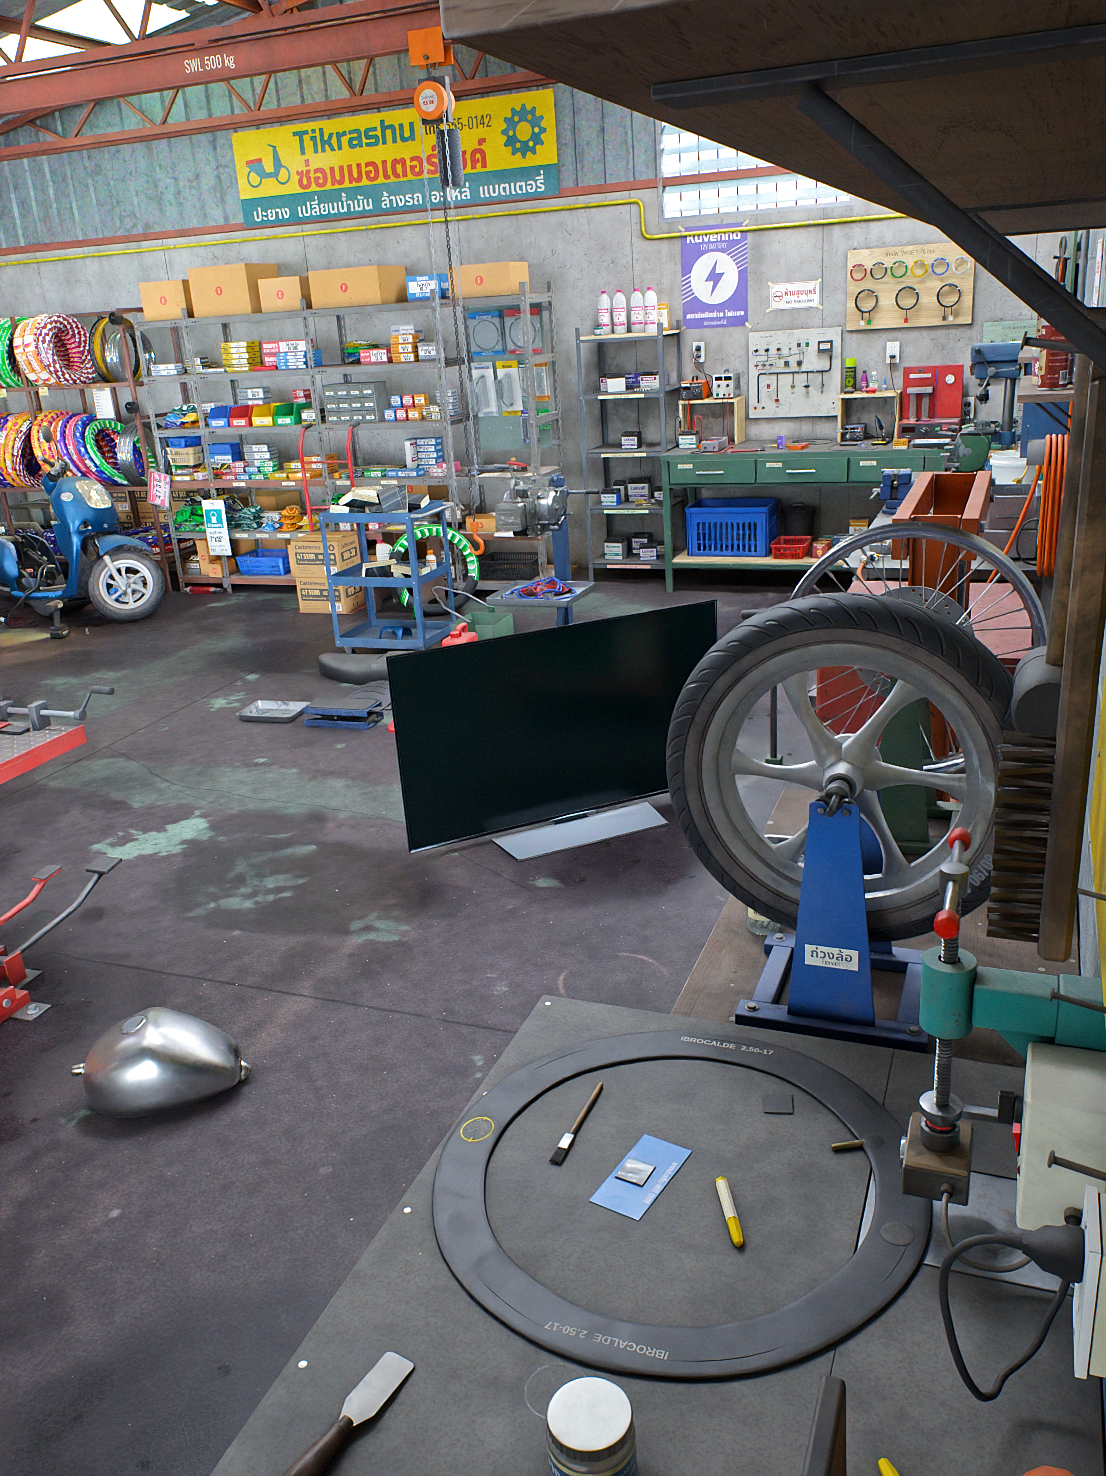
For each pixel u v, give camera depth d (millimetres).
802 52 293
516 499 5082
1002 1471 970
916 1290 1150
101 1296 2334
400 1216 1290
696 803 1663
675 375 7729
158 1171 2670
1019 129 483
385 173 7950
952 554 2274
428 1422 1048
